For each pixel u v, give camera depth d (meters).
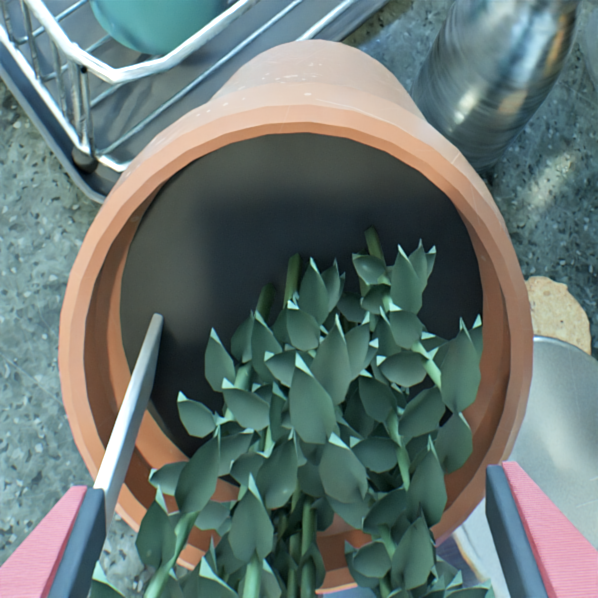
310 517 0.136
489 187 0.552
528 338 0.151
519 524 0.092
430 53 0.507
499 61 0.446
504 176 0.558
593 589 0.081
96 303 0.154
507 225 0.544
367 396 0.112
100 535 0.096
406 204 0.158
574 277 0.541
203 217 0.157
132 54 0.526
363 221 0.157
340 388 0.090
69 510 0.093
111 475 0.125
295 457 0.093
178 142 0.140
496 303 0.161
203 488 0.100
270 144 0.155
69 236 0.478
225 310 0.160
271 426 0.103
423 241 0.160
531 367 0.153
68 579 0.085
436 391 0.102
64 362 0.147
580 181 0.570
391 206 0.158
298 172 0.156
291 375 0.106
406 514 0.091
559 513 0.093
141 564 0.424
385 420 0.112
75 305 0.145
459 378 0.095
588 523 0.247
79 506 0.095
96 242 0.142
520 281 0.149
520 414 0.154
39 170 0.489
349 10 0.575
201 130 0.140
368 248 0.158
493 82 0.456
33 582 0.082
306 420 0.083
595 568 0.084
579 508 0.247
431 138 0.147
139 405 0.146
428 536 0.091
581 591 0.081
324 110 0.140
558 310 0.522
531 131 0.576
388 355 0.119
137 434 0.152
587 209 0.562
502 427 0.155
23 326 0.454
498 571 0.237
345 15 0.573
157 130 0.510
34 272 0.466
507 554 0.091
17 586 0.082
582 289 0.539
